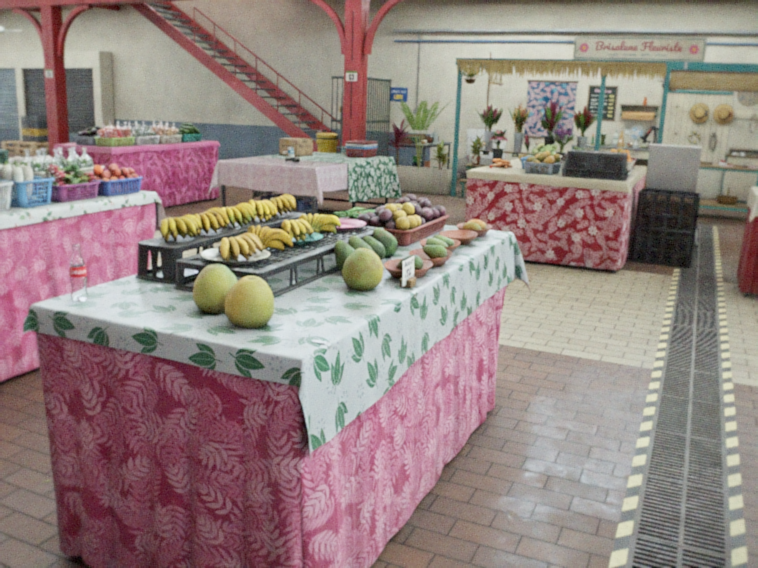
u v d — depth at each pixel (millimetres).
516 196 7066
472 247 3249
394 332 2291
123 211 4428
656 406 3779
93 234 4228
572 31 13472
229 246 2343
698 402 3852
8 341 3755
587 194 6779
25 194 3861
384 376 2226
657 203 7262
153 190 9513
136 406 2058
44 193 3976
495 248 3360
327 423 1903
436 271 2759
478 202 7244
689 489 2948
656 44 10366
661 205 7177
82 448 2197
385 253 2881
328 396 1899
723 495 2901
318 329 2014
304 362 1781
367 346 2109
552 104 11931
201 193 10459
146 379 2026
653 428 3513
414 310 2447
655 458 3211
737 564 2447
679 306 5759
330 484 1983
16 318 3782
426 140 14047
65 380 2168
